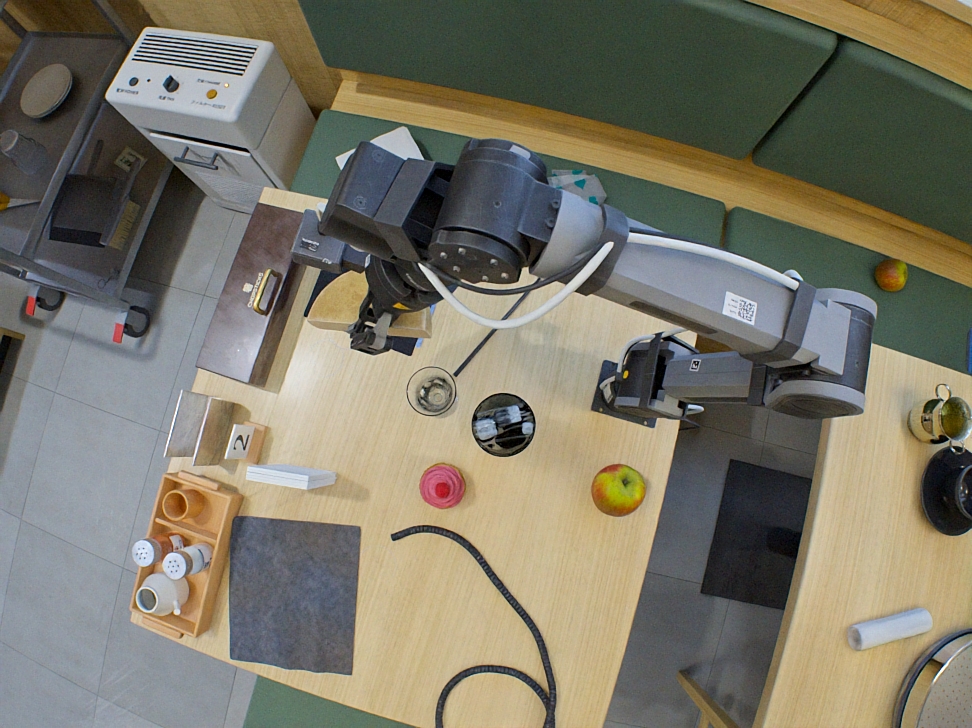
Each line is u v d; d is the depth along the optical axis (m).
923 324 1.048
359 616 0.706
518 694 0.685
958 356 1.034
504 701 0.684
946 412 0.714
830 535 0.715
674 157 1.181
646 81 0.902
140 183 1.425
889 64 0.682
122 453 1.459
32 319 1.536
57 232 1.399
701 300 0.304
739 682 1.334
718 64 0.807
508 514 0.728
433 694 0.686
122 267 1.357
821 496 0.725
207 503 0.727
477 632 0.701
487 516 0.728
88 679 1.341
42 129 1.083
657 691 1.335
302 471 0.671
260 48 1.004
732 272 0.311
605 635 0.698
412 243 0.314
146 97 0.990
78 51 1.122
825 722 0.666
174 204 1.593
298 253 0.401
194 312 1.530
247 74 0.992
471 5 0.829
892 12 0.655
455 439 0.746
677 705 1.327
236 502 0.714
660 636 1.362
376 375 0.763
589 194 1.091
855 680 0.676
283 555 0.711
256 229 0.739
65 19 1.152
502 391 0.757
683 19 0.739
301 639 0.696
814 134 0.888
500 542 0.722
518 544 0.721
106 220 1.402
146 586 0.643
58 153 1.069
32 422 1.477
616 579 0.711
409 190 0.304
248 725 0.930
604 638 0.697
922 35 0.663
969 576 0.697
